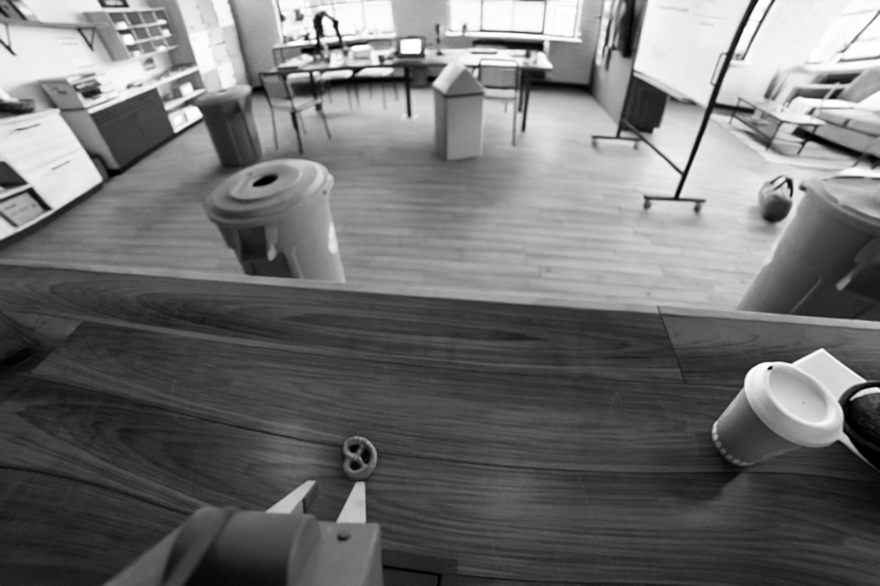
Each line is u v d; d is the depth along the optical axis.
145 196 3.173
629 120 3.918
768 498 0.290
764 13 4.240
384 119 4.300
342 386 0.408
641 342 0.440
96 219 2.915
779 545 0.263
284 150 3.719
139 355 0.439
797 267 1.349
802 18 4.172
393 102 4.856
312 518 0.135
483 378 0.412
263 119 4.660
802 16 4.153
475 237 2.434
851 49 4.220
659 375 0.403
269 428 0.369
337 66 3.539
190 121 4.656
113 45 3.581
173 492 0.313
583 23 4.735
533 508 0.307
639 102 3.748
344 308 0.498
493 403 0.389
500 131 3.900
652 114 3.812
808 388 0.269
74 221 2.923
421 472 0.336
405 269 2.211
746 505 0.287
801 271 1.332
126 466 0.328
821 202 1.199
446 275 2.163
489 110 4.483
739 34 1.749
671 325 0.458
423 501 0.316
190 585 0.102
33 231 2.797
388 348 0.447
